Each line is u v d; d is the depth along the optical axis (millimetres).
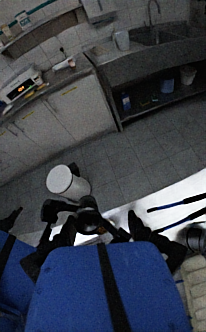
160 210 340
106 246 100
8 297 80
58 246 109
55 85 865
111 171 1415
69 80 869
